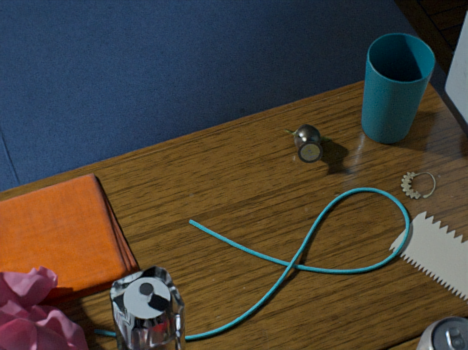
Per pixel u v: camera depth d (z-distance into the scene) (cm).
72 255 114.1
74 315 110.6
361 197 120.7
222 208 119.3
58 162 214.2
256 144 124.9
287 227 118.0
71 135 218.5
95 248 114.7
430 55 118.1
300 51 234.6
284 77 229.8
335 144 125.3
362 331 110.4
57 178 124.3
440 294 113.4
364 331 110.4
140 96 225.4
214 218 118.4
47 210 117.6
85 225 116.4
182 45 234.6
